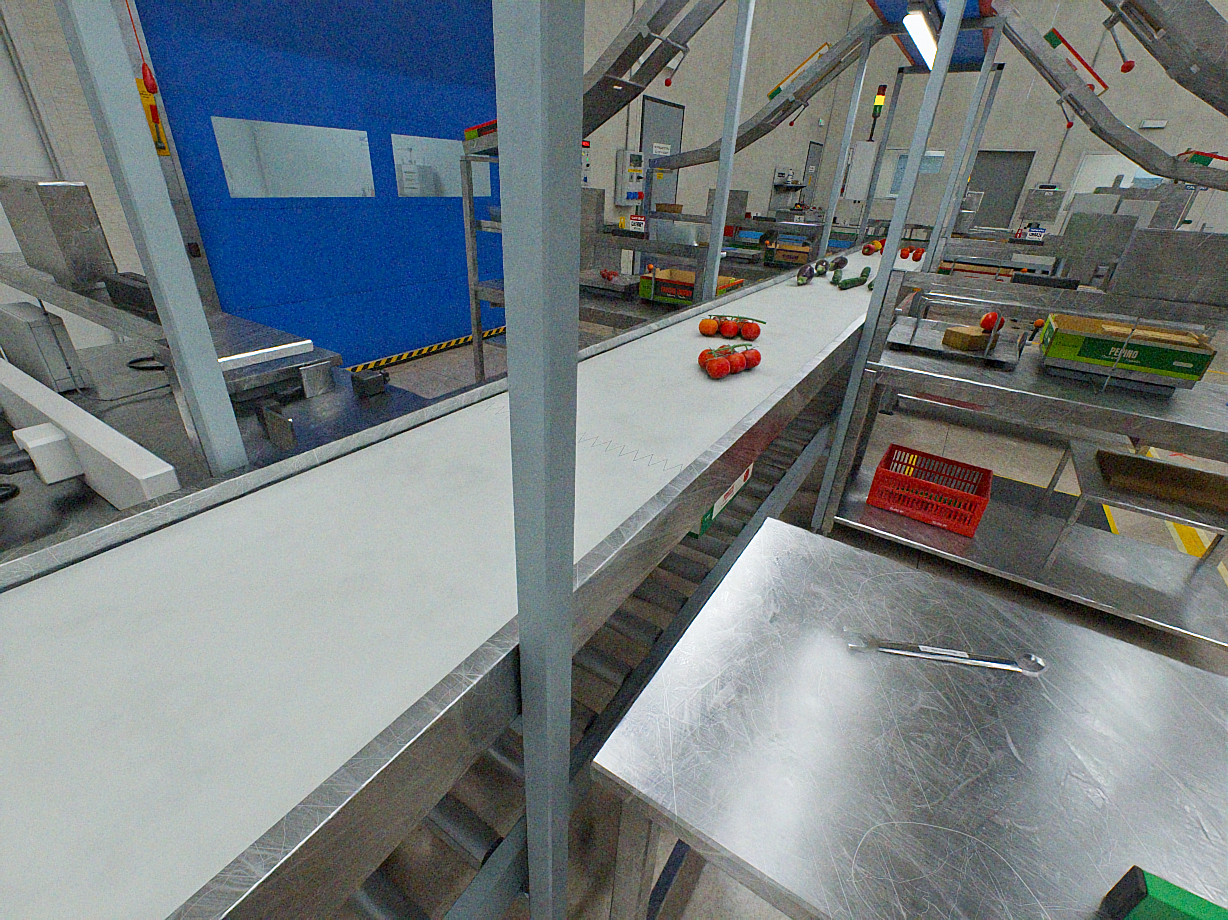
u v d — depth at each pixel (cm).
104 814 41.4
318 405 136.1
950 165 1070.7
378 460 92.2
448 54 372.7
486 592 64.9
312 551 70.1
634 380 134.1
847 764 58.6
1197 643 189.4
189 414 78.9
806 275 268.6
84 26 56.5
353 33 318.5
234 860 36.5
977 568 199.9
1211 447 154.5
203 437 79.2
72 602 60.3
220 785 43.7
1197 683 70.9
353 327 369.6
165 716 48.7
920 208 624.1
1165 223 697.7
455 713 48.6
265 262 313.1
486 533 75.3
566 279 37.3
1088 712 66.1
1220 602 186.2
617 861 67.1
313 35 301.7
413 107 362.6
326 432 122.9
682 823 52.6
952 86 1026.6
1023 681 69.8
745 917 112.7
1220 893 49.4
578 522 78.8
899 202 171.7
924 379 186.2
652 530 76.5
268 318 322.5
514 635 55.2
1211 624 176.2
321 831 38.7
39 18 222.7
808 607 79.9
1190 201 509.8
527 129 32.2
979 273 331.0
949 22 150.4
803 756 59.1
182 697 50.5
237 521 75.0
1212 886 49.9
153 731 47.4
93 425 92.0
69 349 133.7
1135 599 185.5
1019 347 202.6
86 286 114.1
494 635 55.1
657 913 90.2
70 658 53.7
